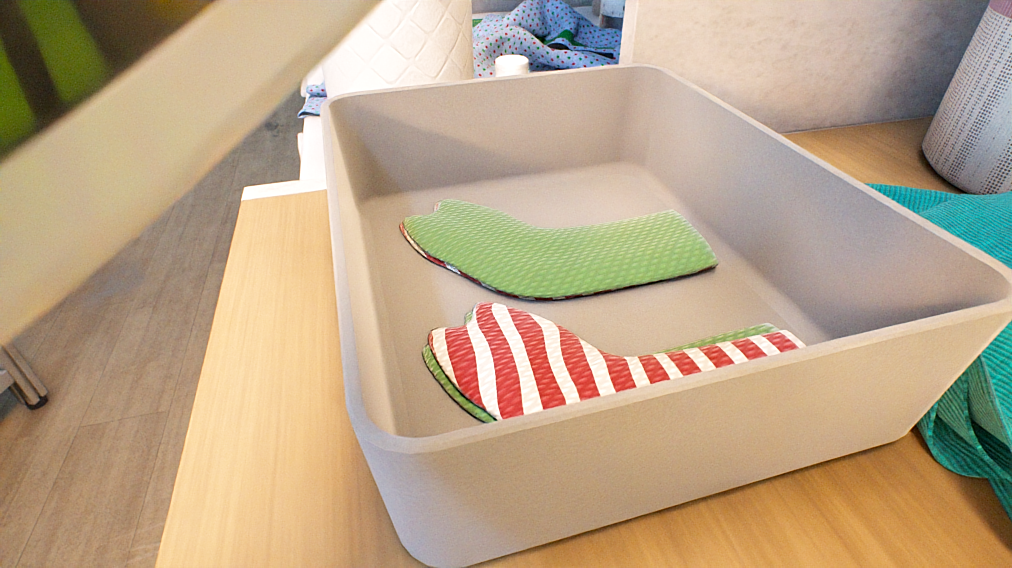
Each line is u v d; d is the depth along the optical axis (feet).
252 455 0.673
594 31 2.347
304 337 0.836
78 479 3.932
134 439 4.193
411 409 0.710
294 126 8.961
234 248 1.025
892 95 1.432
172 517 0.611
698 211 1.044
